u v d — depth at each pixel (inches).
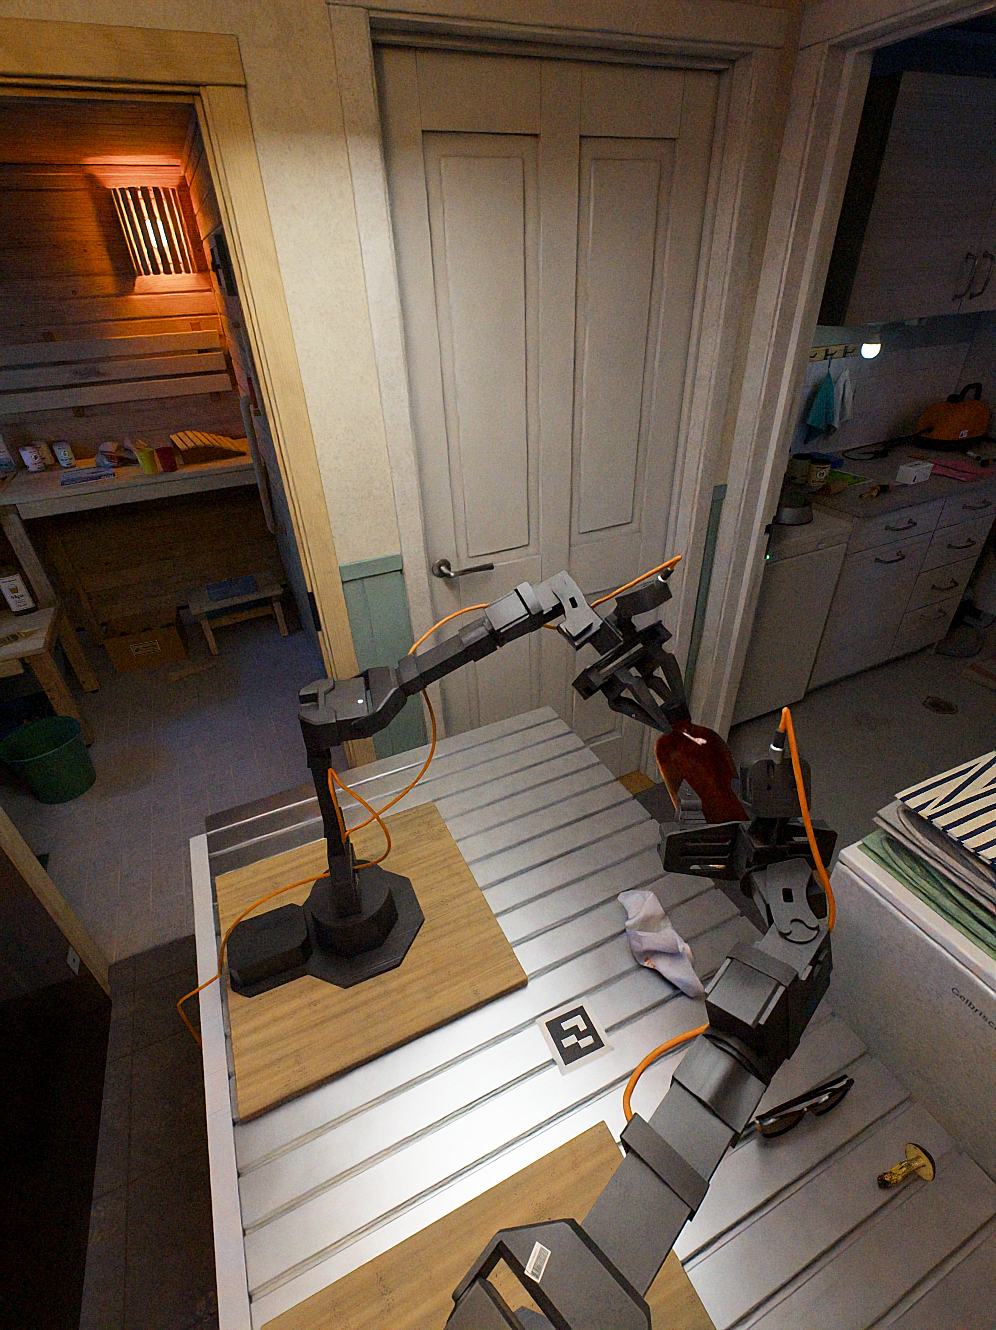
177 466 110.17
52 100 35.36
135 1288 48.45
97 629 132.23
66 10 33.32
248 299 42.82
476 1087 32.02
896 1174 27.77
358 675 32.06
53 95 34.84
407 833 45.73
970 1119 36.32
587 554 70.29
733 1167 28.77
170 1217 52.05
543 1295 12.29
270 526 108.34
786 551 84.36
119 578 131.03
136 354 112.70
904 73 68.89
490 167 48.00
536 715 58.25
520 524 64.77
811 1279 25.52
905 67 83.05
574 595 29.11
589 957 37.75
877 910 38.47
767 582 85.65
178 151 93.08
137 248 102.14
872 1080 31.54
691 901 41.28
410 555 57.03
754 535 70.83
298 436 48.05
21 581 100.18
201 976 37.88
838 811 86.64
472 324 53.06
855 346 102.15
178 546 132.92
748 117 51.13
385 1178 28.96
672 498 71.05
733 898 75.62
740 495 67.95
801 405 103.71
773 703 101.18
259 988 35.85
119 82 35.33
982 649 119.67
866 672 114.79
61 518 121.38
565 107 48.03
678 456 68.29
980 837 33.13
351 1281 25.52
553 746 54.41
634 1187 13.66
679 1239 26.73
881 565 95.96
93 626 131.60
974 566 109.09
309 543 52.49
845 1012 43.47
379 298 45.83
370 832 45.96
